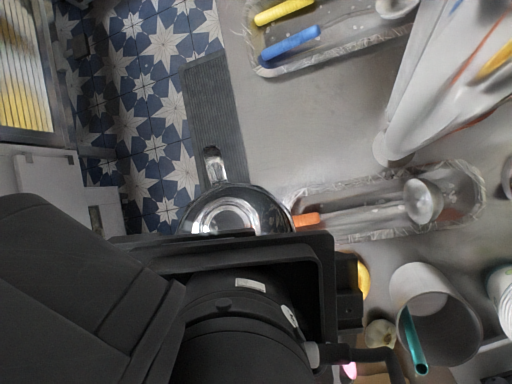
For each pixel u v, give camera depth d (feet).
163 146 4.743
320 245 0.510
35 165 3.444
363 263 1.528
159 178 4.803
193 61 4.479
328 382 1.393
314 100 1.555
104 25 4.973
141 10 4.726
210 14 4.356
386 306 1.505
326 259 0.515
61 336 0.169
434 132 0.559
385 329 1.411
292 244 0.504
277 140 1.630
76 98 5.260
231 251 0.496
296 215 1.591
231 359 0.260
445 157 1.383
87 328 0.191
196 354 0.272
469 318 1.124
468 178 1.316
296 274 0.517
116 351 0.183
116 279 0.226
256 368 0.254
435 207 1.224
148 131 4.817
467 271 1.382
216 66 4.365
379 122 1.463
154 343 0.203
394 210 1.464
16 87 3.704
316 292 0.481
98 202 4.385
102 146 5.136
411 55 0.731
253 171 1.685
